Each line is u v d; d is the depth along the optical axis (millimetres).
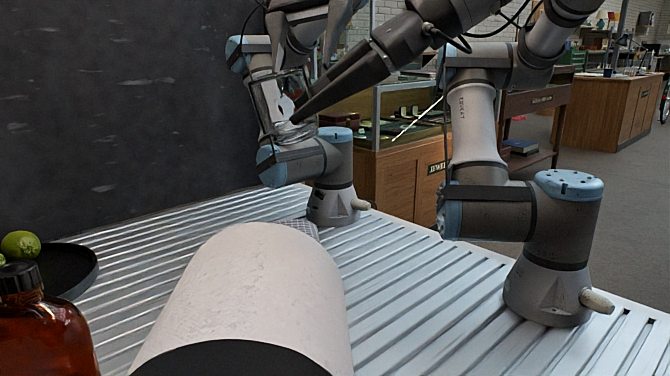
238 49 833
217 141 1105
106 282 728
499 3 401
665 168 3874
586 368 539
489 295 693
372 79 394
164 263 793
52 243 825
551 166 3739
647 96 4831
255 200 1108
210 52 1038
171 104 1003
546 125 5942
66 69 839
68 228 913
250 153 1186
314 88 484
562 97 3411
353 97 2558
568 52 7711
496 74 655
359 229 928
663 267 2163
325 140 898
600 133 4480
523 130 5611
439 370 524
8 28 763
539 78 654
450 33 410
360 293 690
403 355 551
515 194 574
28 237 765
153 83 963
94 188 928
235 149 1158
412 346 567
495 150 619
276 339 300
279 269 390
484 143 614
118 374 522
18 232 766
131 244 876
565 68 3312
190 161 1068
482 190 577
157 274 753
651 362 530
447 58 648
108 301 673
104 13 861
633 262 2218
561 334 585
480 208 574
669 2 12959
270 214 1022
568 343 585
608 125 4406
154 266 781
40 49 801
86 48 853
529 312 614
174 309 352
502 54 648
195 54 1010
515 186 577
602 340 579
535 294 607
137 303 669
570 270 590
